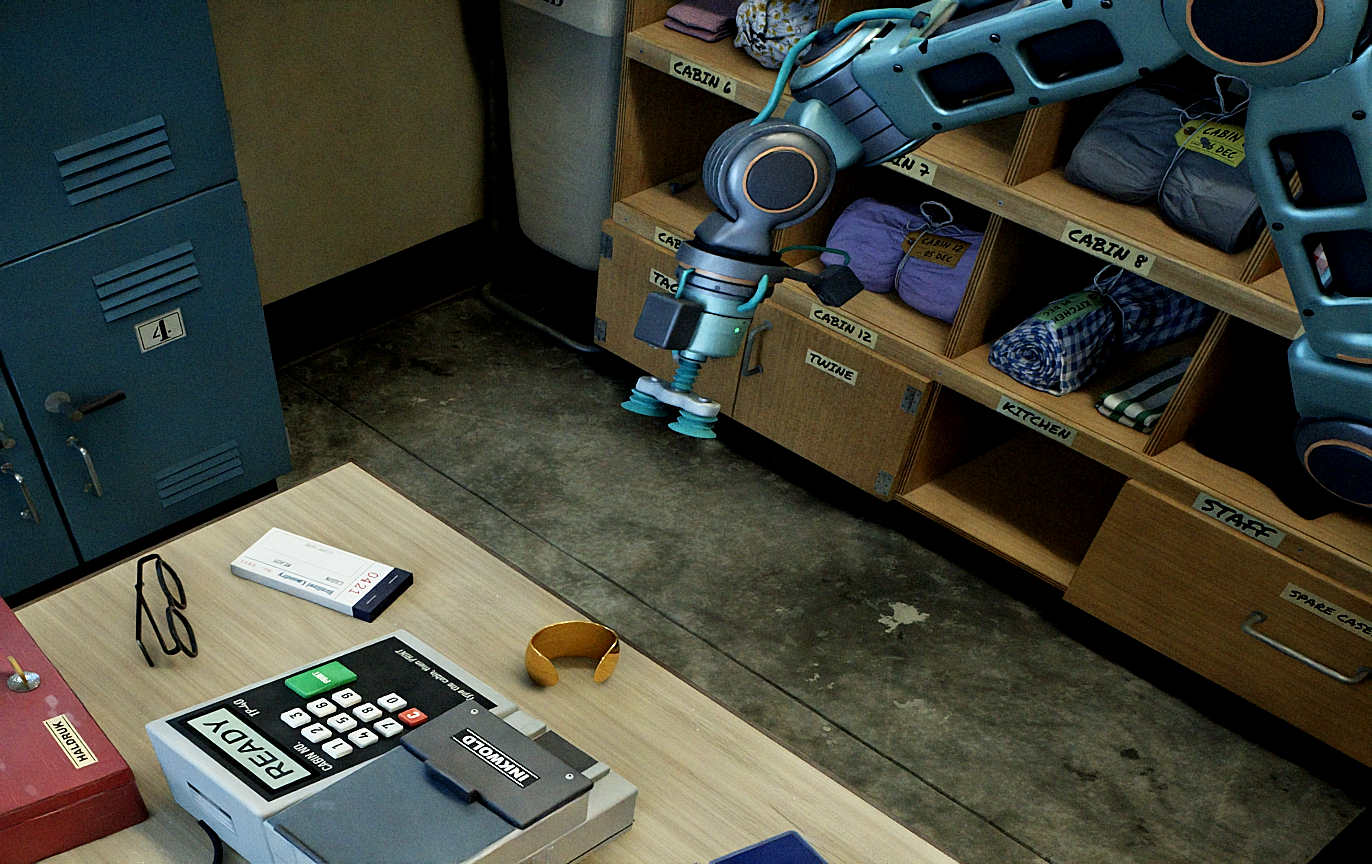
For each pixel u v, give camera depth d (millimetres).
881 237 2236
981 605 2451
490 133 2695
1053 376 2116
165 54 1799
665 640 2428
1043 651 2385
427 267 2920
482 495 2657
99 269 1979
